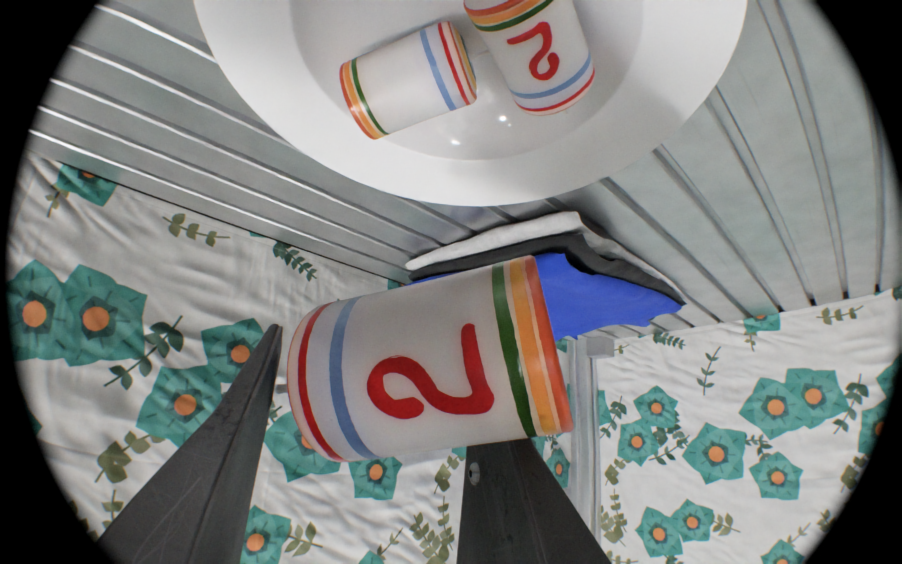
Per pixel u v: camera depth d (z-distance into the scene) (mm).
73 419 279
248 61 172
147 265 350
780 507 474
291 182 332
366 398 77
